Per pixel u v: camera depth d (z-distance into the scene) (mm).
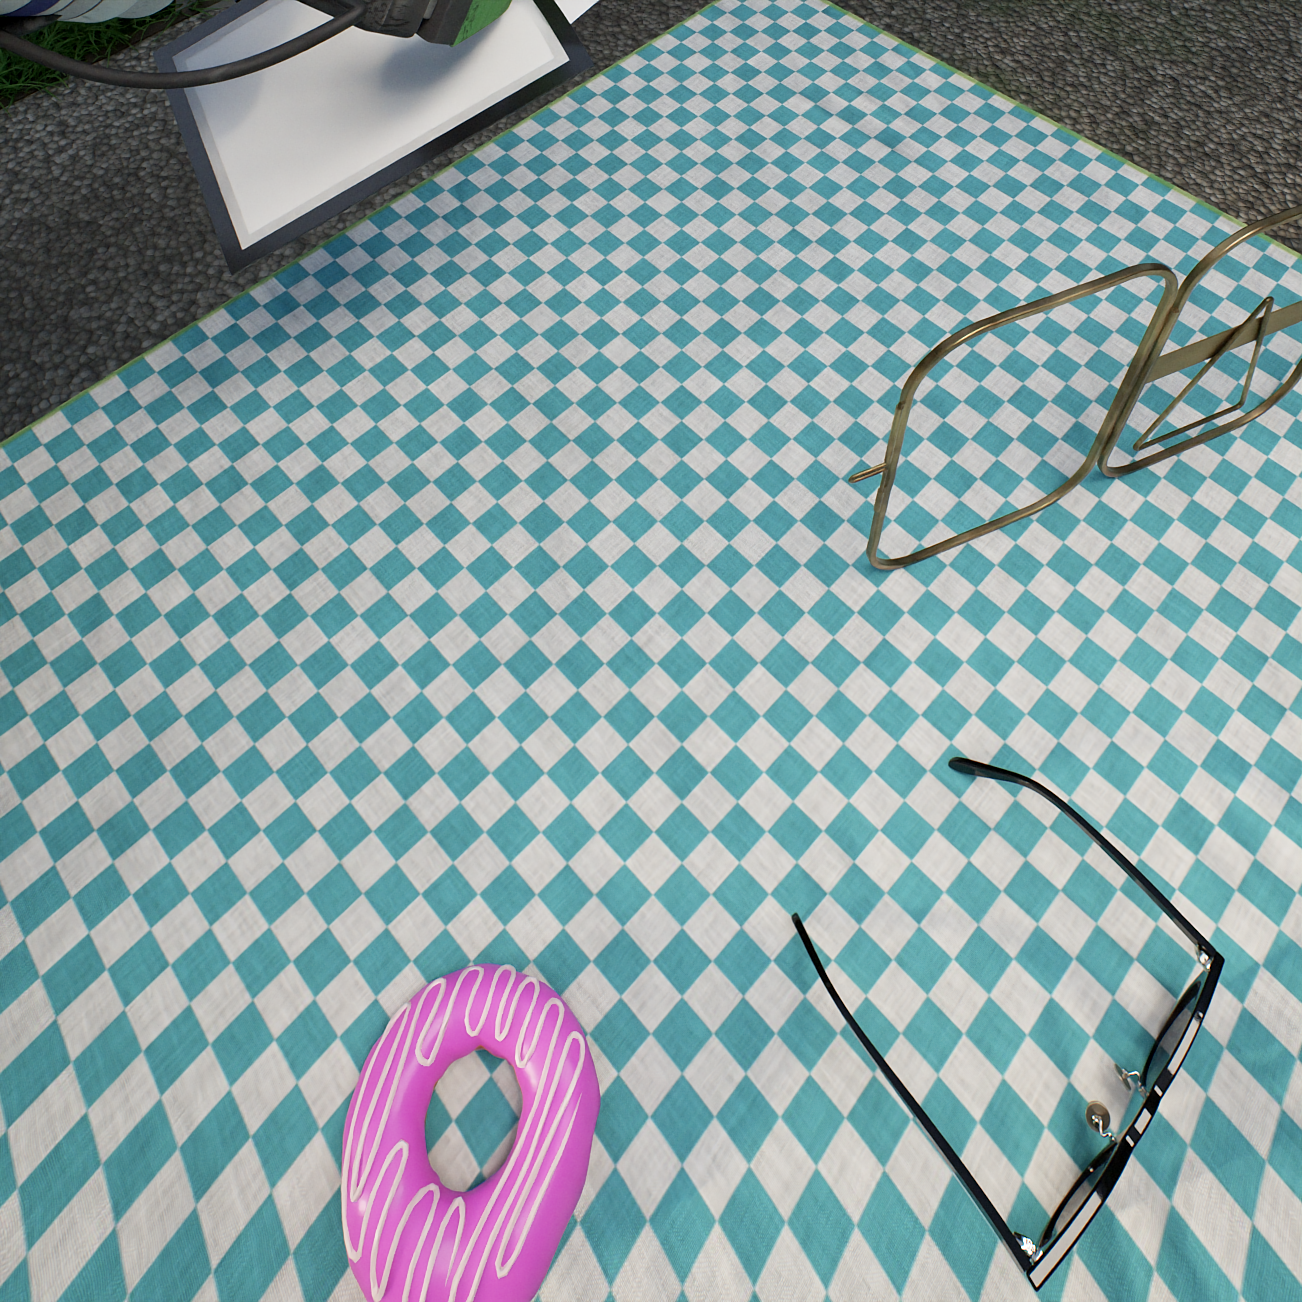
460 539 677
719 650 630
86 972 530
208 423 735
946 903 544
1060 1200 476
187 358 771
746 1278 462
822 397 743
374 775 587
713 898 547
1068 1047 505
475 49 540
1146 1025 511
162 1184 486
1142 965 526
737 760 590
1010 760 589
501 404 742
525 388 750
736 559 666
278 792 581
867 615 643
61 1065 511
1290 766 584
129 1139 495
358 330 785
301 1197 479
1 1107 506
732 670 622
